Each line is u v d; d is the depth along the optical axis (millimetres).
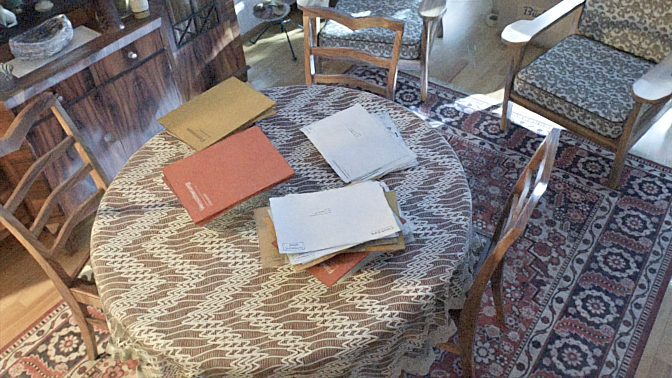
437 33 4120
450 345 2056
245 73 3658
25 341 2459
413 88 3718
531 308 2490
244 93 2274
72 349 2423
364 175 1987
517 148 3255
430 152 2093
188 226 1873
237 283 1699
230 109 2202
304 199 1764
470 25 4293
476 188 3034
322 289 1672
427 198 1927
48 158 2046
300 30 4328
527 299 2524
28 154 2434
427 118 3484
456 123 3439
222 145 1943
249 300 1653
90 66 2531
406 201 1921
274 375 1518
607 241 2744
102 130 2686
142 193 1993
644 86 2677
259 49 4149
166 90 2916
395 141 2112
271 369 1509
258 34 4306
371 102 2325
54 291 2652
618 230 2791
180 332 1584
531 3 3896
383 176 2013
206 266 1751
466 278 1965
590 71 3102
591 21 3290
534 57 3945
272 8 3847
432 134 2160
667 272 2602
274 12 3818
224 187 1822
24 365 2376
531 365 2298
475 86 3720
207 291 1683
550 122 3420
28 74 2393
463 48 4061
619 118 2792
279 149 2139
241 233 1841
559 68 3117
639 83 2696
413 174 2013
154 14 2740
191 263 1761
